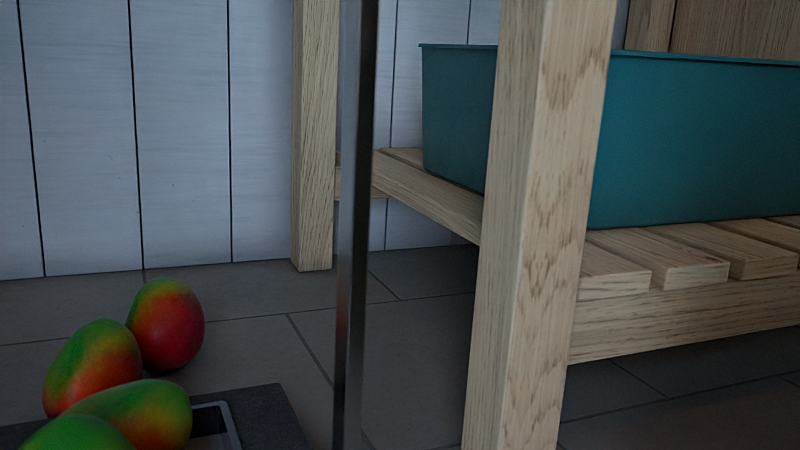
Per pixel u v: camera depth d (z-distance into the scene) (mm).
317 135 858
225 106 864
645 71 510
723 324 506
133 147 833
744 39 927
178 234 885
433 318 770
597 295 437
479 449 457
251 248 932
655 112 528
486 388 443
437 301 823
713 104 550
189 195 877
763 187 610
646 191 553
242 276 874
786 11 867
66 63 778
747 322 517
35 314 723
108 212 842
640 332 471
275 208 930
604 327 455
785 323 538
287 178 925
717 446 540
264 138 897
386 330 730
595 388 625
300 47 826
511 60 393
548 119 377
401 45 939
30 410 539
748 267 492
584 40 372
